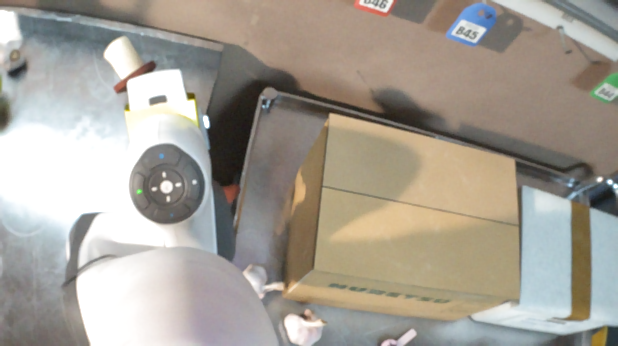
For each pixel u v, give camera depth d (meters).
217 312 0.233
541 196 0.781
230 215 0.523
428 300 0.699
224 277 0.280
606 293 0.750
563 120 0.923
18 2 0.782
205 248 0.496
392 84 0.916
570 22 0.677
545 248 0.748
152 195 0.439
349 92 0.957
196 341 0.206
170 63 0.858
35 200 0.708
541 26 0.714
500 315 0.786
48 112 0.765
